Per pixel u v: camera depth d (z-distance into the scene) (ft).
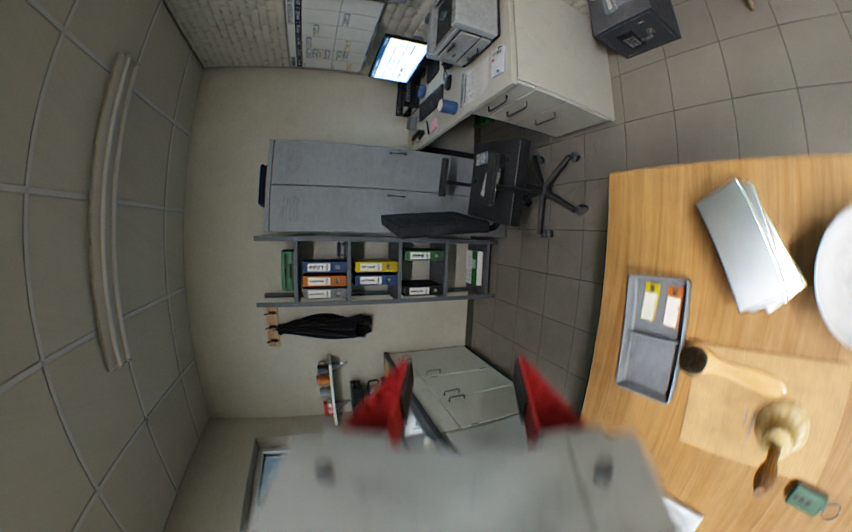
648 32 3.086
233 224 6.521
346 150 5.948
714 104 2.788
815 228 0.588
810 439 0.487
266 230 5.490
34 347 1.286
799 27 1.240
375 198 6.333
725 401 0.911
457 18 3.323
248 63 5.857
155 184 4.380
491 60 3.824
